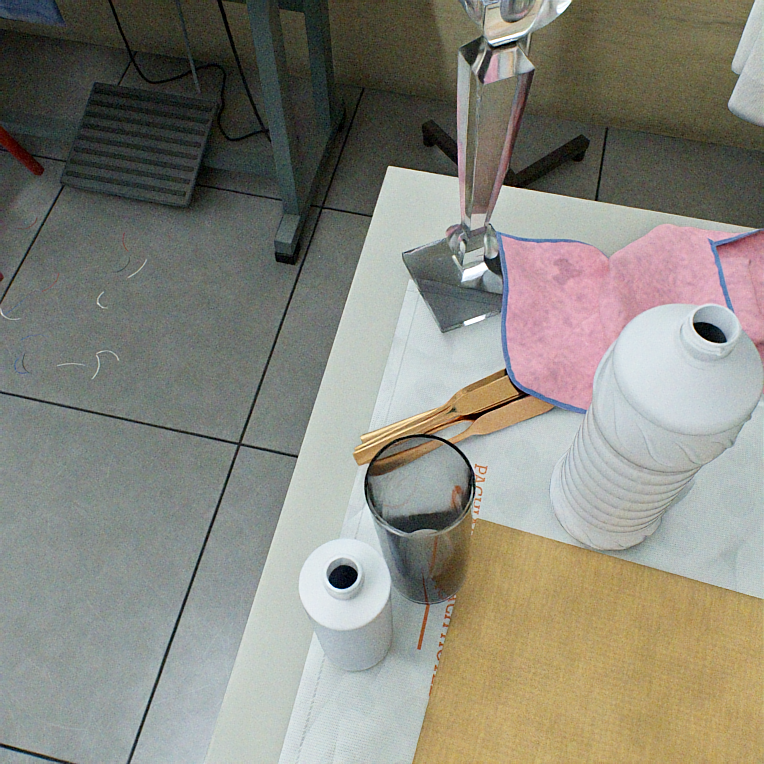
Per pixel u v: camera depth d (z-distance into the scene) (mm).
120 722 1363
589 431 515
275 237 1744
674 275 722
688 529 628
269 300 1753
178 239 1832
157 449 1594
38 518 1531
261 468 1572
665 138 1955
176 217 1861
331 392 688
